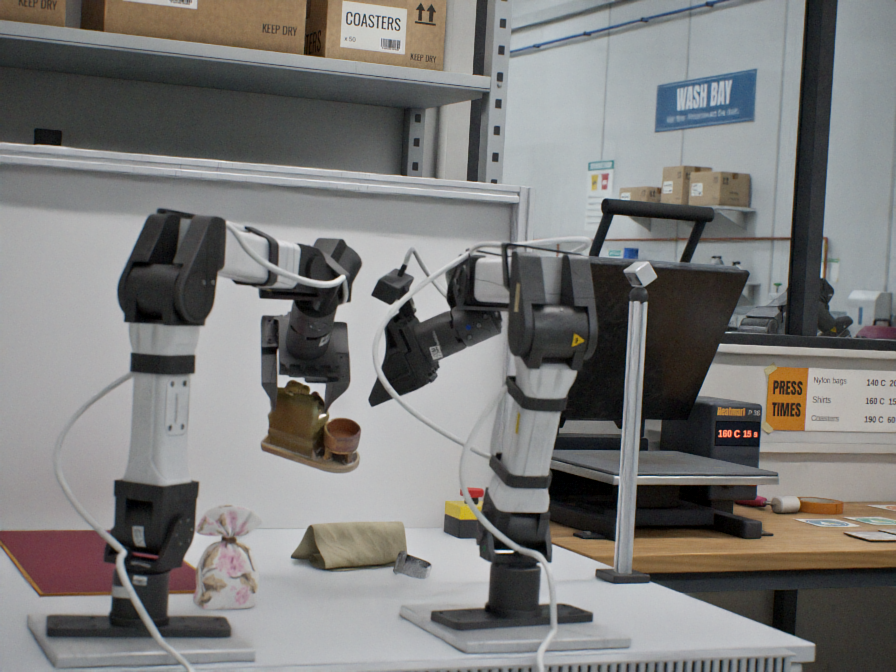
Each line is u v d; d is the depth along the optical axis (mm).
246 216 2673
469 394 2838
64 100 3147
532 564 1987
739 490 3518
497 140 3067
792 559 3101
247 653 1763
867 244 10182
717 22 11798
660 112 12447
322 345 2132
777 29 11129
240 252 1910
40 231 2550
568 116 13790
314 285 1933
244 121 3297
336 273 2095
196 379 2655
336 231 2732
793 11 10972
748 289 11233
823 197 3925
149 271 1815
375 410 2774
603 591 2307
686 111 12116
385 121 3423
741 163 11456
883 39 10117
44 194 2550
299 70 2902
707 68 11893
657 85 12501
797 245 3948
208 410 2665
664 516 3278
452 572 2393
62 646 1730
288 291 2045
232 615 2003
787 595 3836
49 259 2557
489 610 1994
